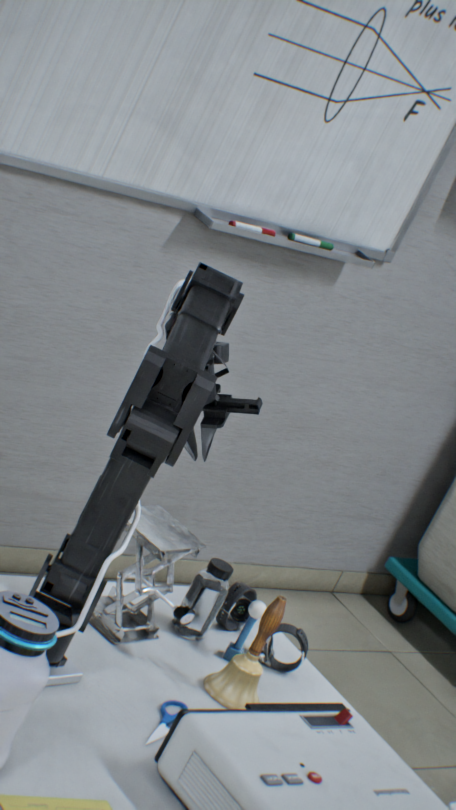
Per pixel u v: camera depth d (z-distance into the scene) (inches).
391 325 173.14
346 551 188.82
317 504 181.71
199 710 82.98
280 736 83.74
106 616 93.71
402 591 190.46
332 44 148.52
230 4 140.28
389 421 181.02
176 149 145.21
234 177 150.42
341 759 84.41
